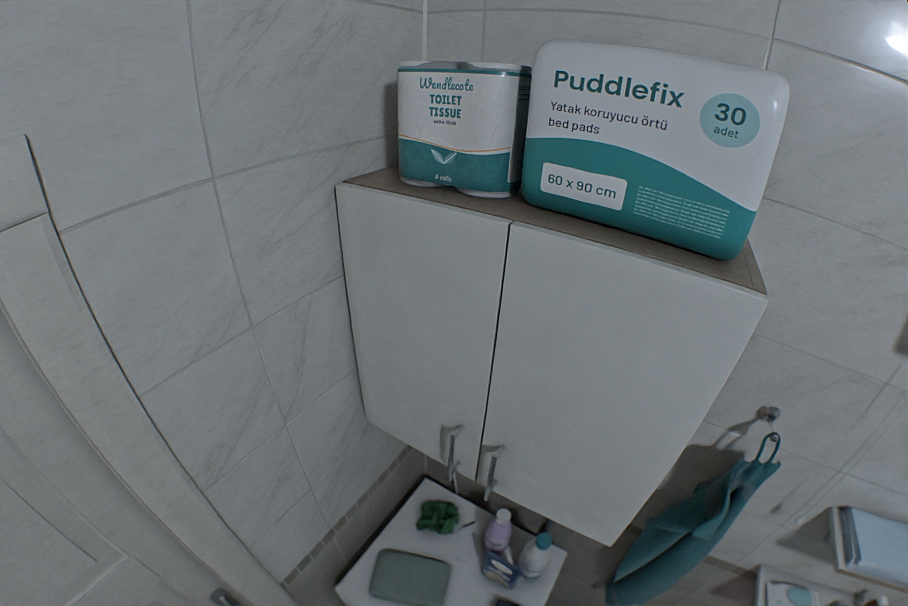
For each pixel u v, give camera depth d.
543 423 0.630
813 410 0.611
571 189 0.484
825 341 0.553
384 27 0.615
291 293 0.653
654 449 0.529
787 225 0.523
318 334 0.747
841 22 0.341
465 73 0.492
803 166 0.471
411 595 1.008
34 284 0.290
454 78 0.504
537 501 0.744
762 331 0.620
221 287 0.526
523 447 0.686
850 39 0.344
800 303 0.558
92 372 0.371
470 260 0.557
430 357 0.707
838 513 0.626
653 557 0.898
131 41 0.304
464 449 0.791
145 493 0.469
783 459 0.688
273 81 0.483
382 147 0.731
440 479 1.509
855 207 0.444
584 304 0.490
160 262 0.432
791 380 0.619
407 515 1.276
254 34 0.427
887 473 0.543
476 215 0.519
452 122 0.539
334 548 1.065
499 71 0.475
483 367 0.644
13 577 0.350
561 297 0.504
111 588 0.524
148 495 0.474
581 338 0.515
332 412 0.864
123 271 0.391
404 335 0.718
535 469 0.698
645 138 0.401
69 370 0.344
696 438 0.797
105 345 0.383
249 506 0.698
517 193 0.604
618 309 0.466
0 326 0.328
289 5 0.449
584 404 0.564
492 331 0.597
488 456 0.757
